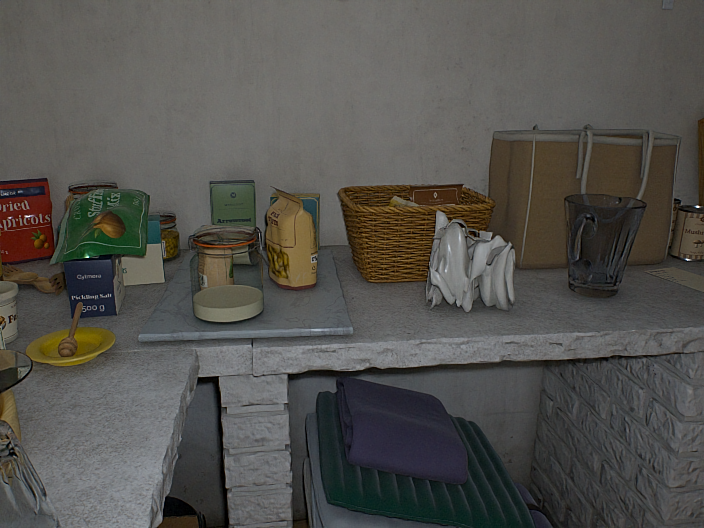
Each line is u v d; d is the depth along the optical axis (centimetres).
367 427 109.5
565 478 145.6
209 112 127.0
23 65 119.6
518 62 132.5
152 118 125.8
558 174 115.0
